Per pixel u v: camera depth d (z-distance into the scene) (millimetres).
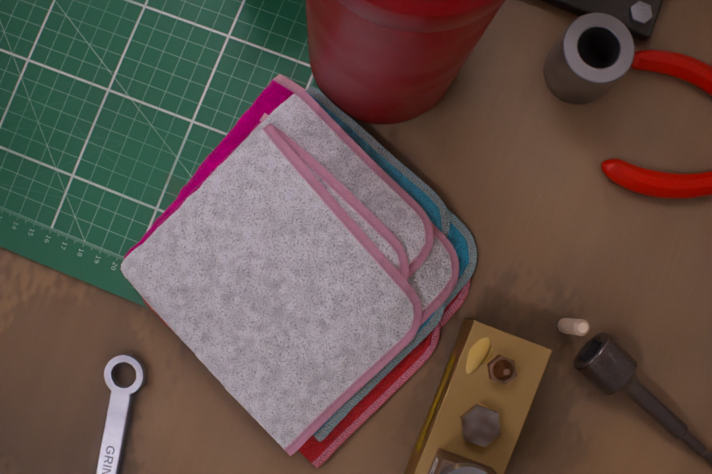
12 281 428
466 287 424
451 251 416
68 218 427
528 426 422
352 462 421
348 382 402
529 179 430
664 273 426
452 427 383
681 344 424
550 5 436
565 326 404
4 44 433
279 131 401
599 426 422
